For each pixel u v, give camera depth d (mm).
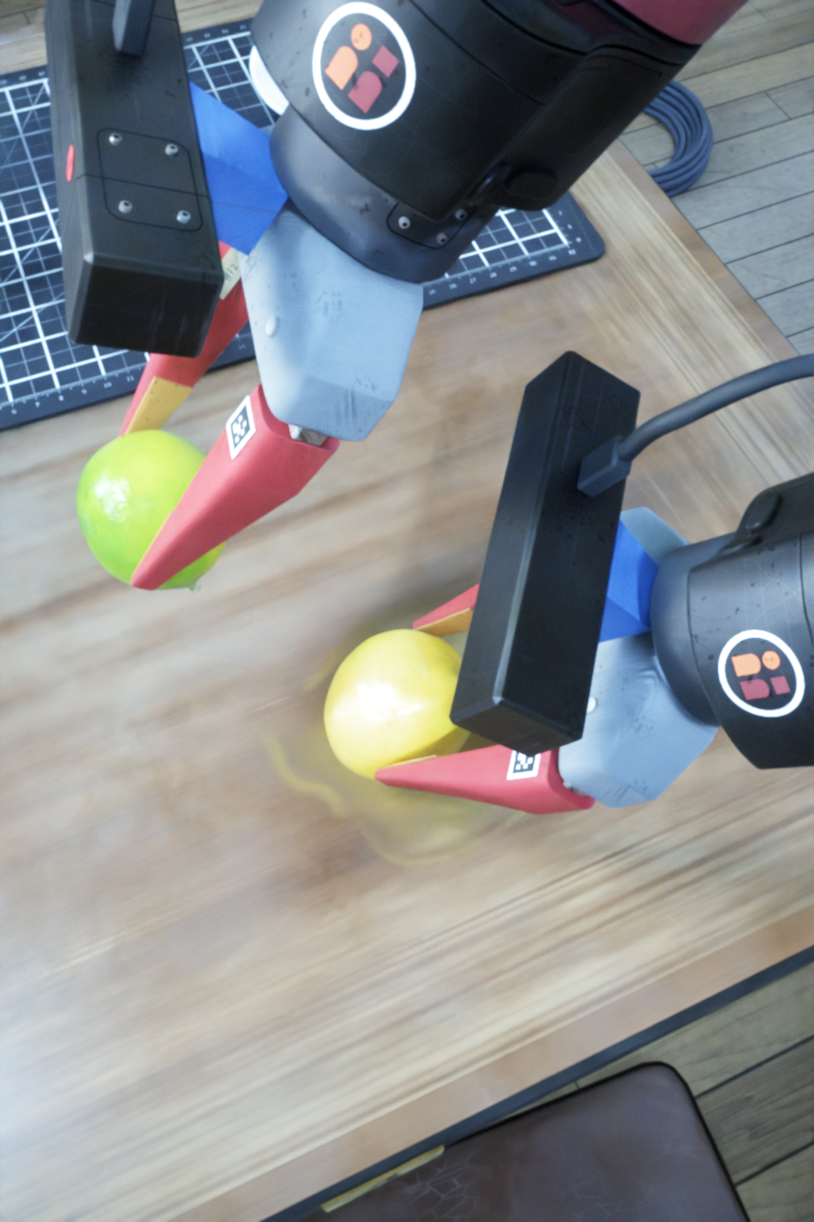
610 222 683
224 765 503
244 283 322
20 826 489
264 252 315
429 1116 431
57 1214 414
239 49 762
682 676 342
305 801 495
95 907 471
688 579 300
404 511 574
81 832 487
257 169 285
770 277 1713
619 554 341
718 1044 1154
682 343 633
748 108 1918
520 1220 673
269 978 457
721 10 242
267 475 323
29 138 715
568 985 455
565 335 636
